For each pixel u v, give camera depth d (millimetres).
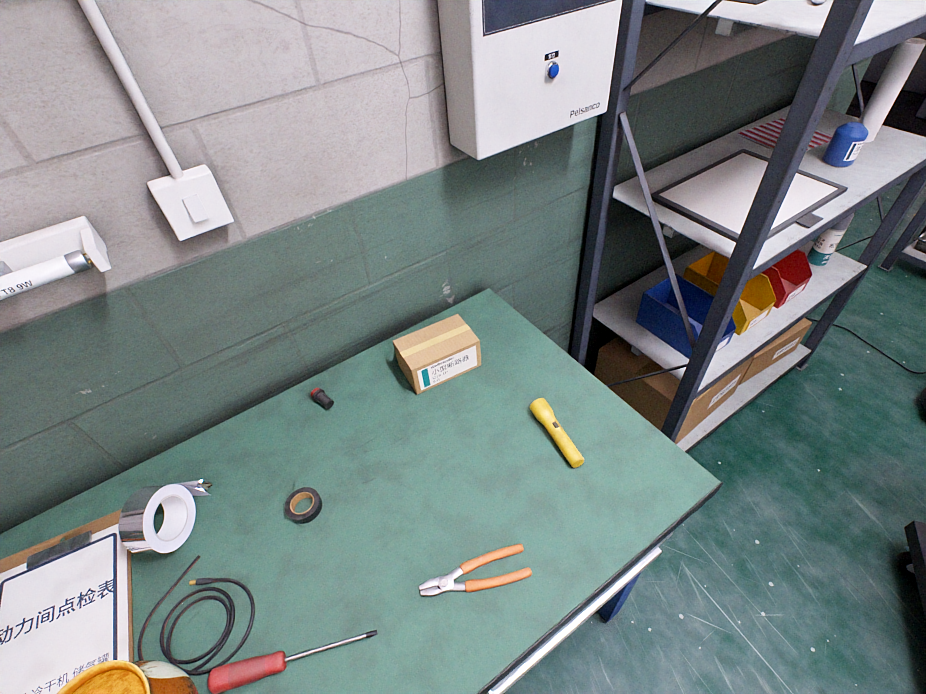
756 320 1521
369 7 754
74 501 920
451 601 764
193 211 739
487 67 817
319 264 968
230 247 846
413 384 1034
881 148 1397
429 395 1045
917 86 3944
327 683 699
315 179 863
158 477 945
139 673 559
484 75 822
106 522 884
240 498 905
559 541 818
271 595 785
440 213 1069
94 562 834
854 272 1691
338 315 1070
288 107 770
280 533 855
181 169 735
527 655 729
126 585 804
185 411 987
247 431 1007
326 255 965
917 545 1432
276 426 1012
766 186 918
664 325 1484
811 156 1389
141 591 801
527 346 1126
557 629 750
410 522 855
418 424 995
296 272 949
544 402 972
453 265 1185
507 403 1019
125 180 702
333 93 797
